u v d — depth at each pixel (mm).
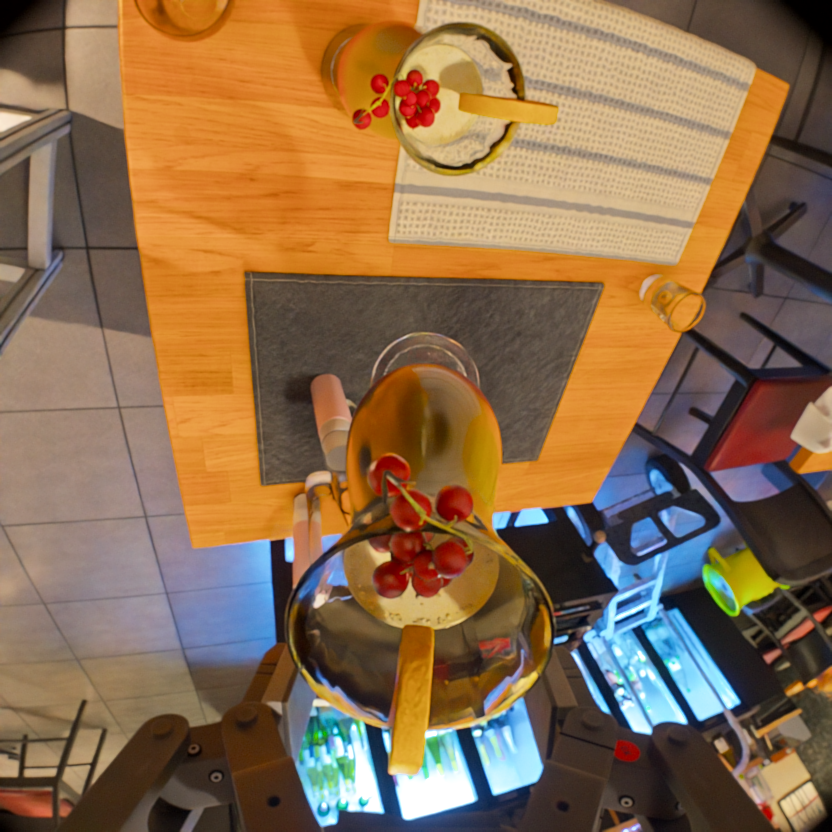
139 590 1855
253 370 548
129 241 1088
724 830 77
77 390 1278
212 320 503
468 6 381
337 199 461
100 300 1151
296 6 353
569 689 121
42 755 2580
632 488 2340
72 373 1244
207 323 503
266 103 394
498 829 83
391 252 509
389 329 561
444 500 109
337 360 569
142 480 1529
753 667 3007
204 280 475
